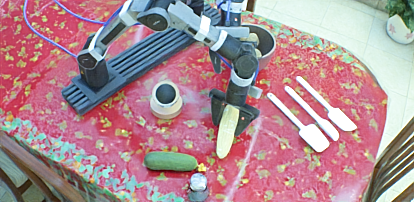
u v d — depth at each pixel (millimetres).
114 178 1166
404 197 1132
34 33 1530
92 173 1172
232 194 1152
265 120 1313
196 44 1511
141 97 1351
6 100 1322
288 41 1540
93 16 1593
